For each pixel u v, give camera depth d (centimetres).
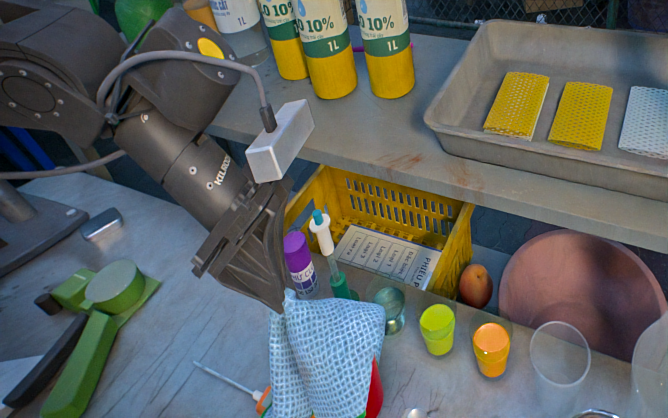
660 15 291.3
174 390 61.6
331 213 123.1
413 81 78.2
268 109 39.1
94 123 36.8
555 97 72.4
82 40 37.2
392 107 75.2
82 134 37.1
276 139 38.3
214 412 59.0
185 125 39.4
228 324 68.2
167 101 37.8
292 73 82.8
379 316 51.6
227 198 42.3
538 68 79.1
